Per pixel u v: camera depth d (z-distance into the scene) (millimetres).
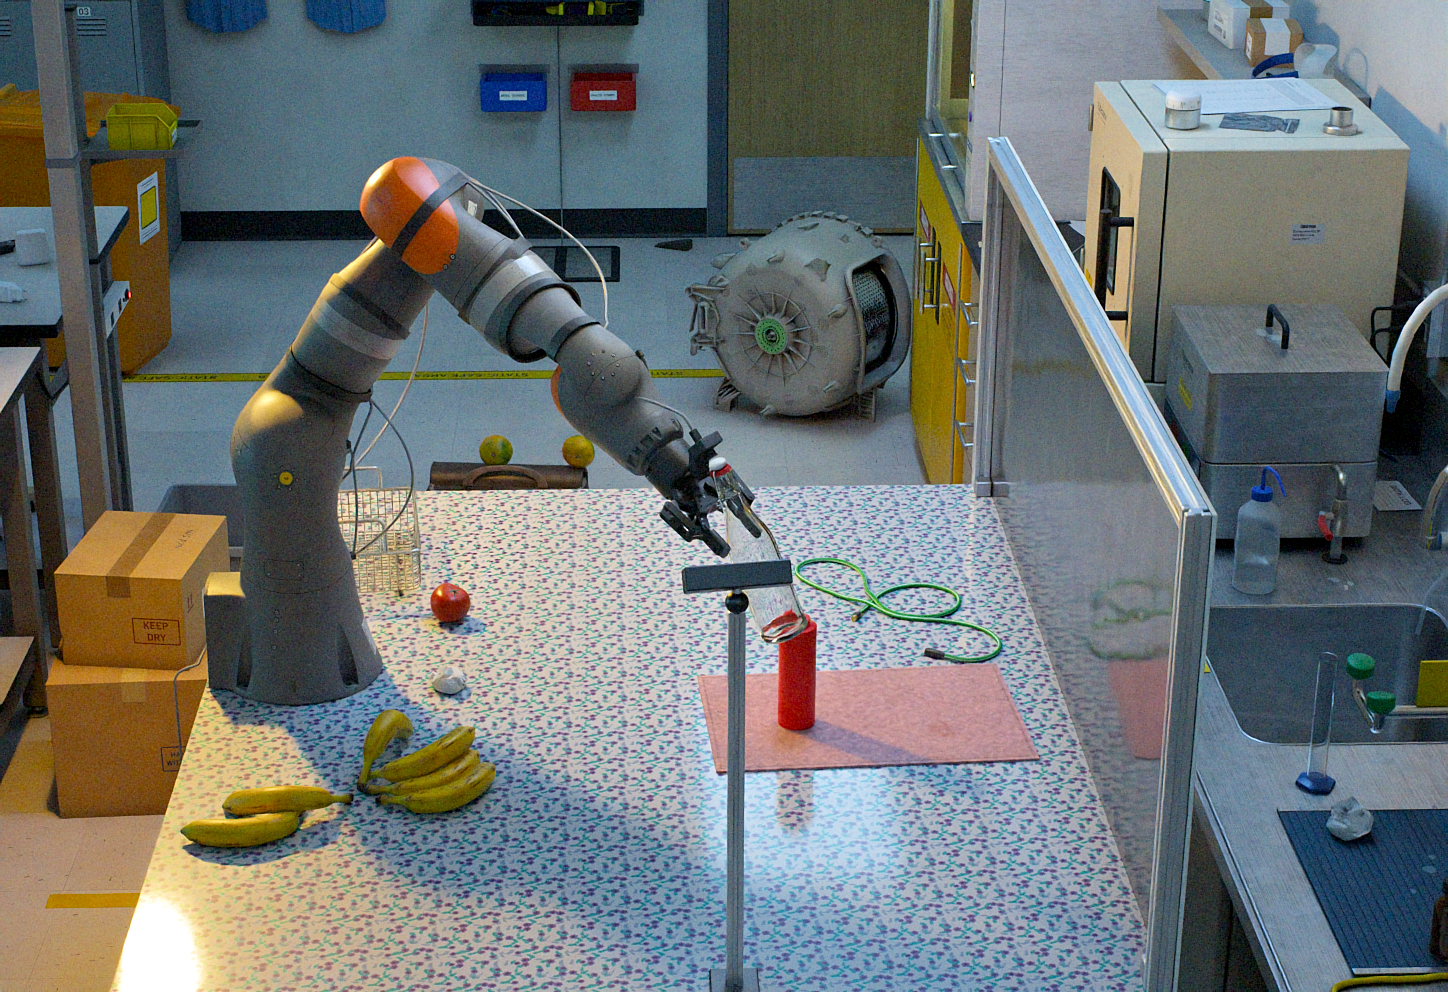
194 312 8153
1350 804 3393
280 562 3788
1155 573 3203
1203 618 2943
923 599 4200
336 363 3713
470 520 4496
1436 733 3986
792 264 7033
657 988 3162
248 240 8856
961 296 6003
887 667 3972
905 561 4339
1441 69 4516
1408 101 4710
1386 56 4845
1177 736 3001
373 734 3621
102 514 5588
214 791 3612
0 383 5185
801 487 4637
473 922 3300
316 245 8810
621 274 8519
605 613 4149
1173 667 2968
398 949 3242
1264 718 4085
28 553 5463
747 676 3934
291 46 8612
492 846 3475
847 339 7028
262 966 3206
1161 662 3174
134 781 5200
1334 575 4127
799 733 3765
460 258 3587
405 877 3401
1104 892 3369
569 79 8684
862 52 8667
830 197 8859
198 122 5784
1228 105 4668
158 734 5163
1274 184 4427
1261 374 4108
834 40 8648
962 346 6050
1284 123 4558
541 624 4111
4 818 5220
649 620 4125
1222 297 4504
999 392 4490
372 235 8871
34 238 5880
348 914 3317
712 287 7187
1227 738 3619
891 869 3422
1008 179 4162
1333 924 3165
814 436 7174
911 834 3506
